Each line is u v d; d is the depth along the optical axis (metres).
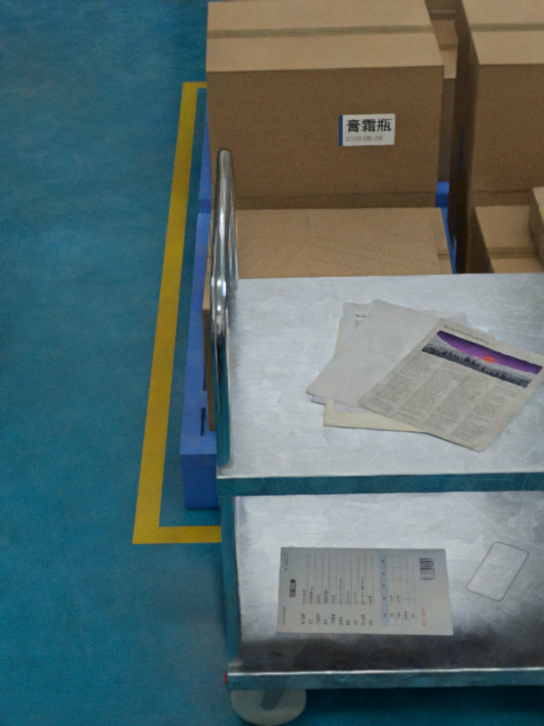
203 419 2.959
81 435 3.113
